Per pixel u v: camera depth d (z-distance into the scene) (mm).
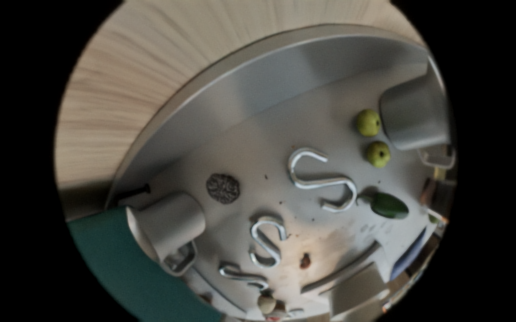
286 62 70
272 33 54
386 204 88
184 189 179
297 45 54
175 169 181
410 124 62
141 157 97
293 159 132
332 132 132
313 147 130
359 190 126
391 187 111
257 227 147
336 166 132
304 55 65
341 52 65
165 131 85
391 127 97
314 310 134
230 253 168
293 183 134
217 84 68
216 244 173
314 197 139
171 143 112
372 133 99
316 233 139
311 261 141
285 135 144
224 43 52
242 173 157
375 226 117
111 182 117
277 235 151
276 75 83
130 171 106
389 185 112
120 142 72
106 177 93
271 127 147
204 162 168
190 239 140
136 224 103
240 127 155
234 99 95
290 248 147
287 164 135
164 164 161
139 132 83
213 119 112
